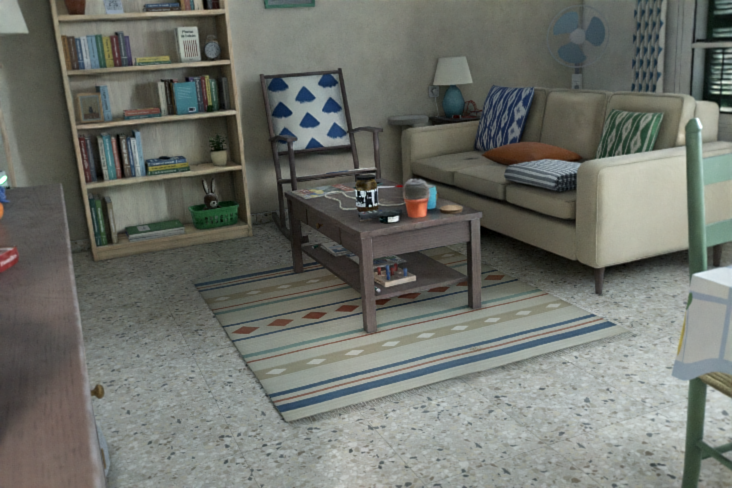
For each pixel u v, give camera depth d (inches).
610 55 211.92
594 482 73.79
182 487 77.41
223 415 92.24
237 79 182.62
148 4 161.86
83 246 176.19
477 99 211.87
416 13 198.15
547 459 78.28
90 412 21.95
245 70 182.92
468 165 164.57
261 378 101.43
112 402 97.65
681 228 127.56
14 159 166.28
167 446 85.75
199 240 176.13
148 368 107.63
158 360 110.25
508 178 139.95
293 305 129.47
